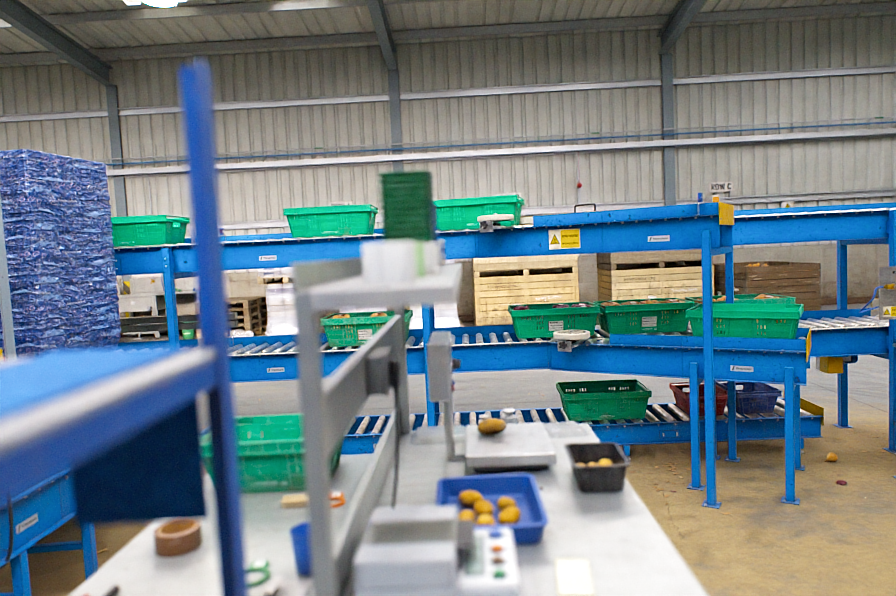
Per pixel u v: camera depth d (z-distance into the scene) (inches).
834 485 144.57
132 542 60.43
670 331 169.26
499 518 53.68
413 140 503.31
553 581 45.24
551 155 501.39
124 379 23.64
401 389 83.27
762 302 166.44
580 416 171.86
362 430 174.69
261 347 180.91
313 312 35.11
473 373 294.80
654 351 151.98
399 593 37.77
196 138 30.12
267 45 477.10
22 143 510.99
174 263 168.48
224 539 31.53
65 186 138.70
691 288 450.92
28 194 129.28
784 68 491.38
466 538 40.49
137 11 425.42
